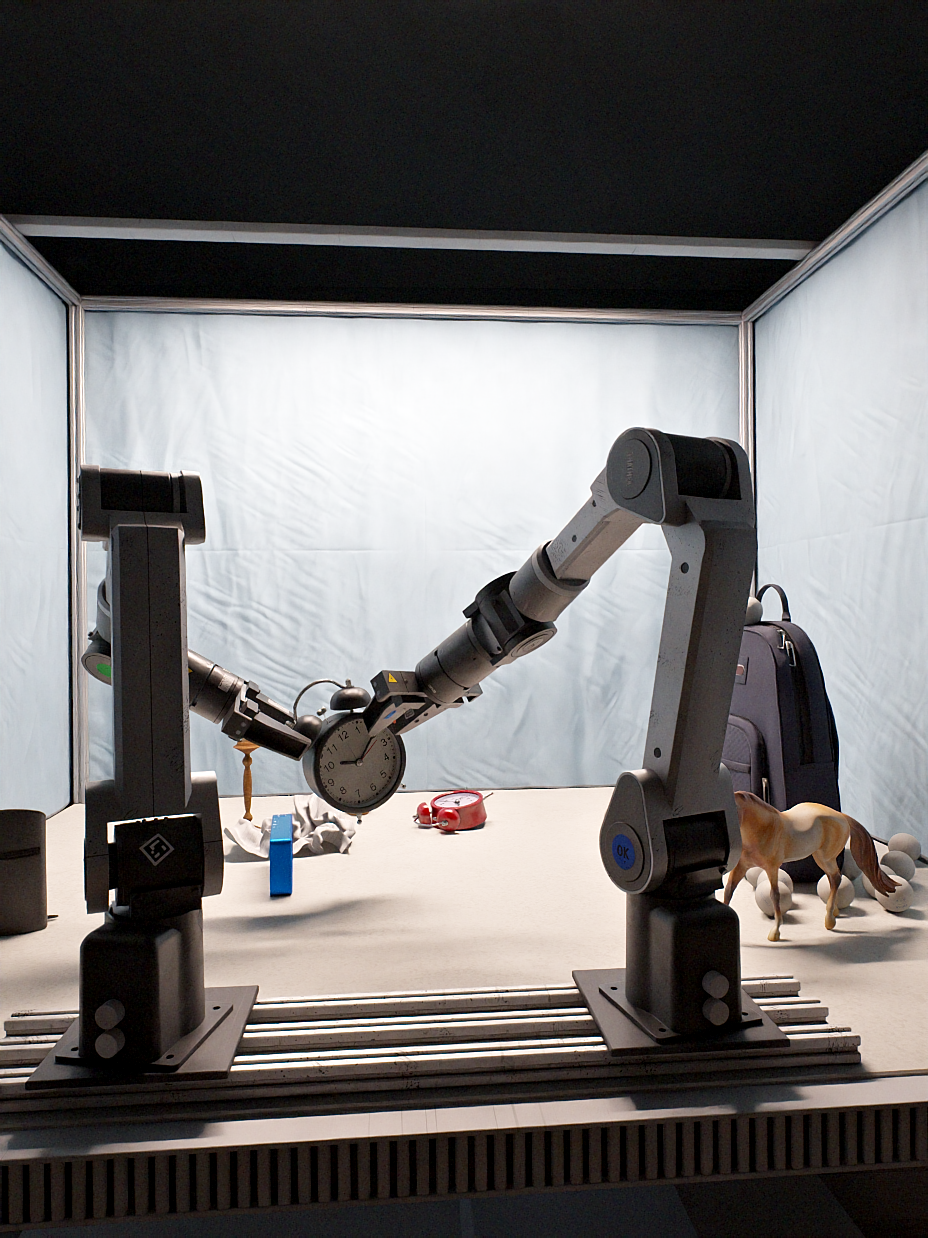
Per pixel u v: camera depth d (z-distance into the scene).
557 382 1.563
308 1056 0.574
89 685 1.491
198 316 1.509
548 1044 0.588
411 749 1.539
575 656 1.570
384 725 0.906
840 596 1.290
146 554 0.612
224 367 1.510
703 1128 0.542
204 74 2.539
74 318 1.467
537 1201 1.068
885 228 1.158
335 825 1.183
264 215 3.429
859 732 1.242
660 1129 0.543
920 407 1.091
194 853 0.591
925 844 1.091
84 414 1.477
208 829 0.600
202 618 1.511
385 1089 0.566
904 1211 1.566
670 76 2.567
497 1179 0.530
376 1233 1.215
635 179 3.171
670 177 3.159
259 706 0.951
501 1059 0.573
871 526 1.199
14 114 2.731
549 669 1.563
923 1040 0.628
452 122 2.796
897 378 1.134
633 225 3.545
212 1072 0.545
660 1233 1.011
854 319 1.244
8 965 0.779
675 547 0.594
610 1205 1.060
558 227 3.557
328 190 3.233
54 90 2.609
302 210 3.390
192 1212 0.513
